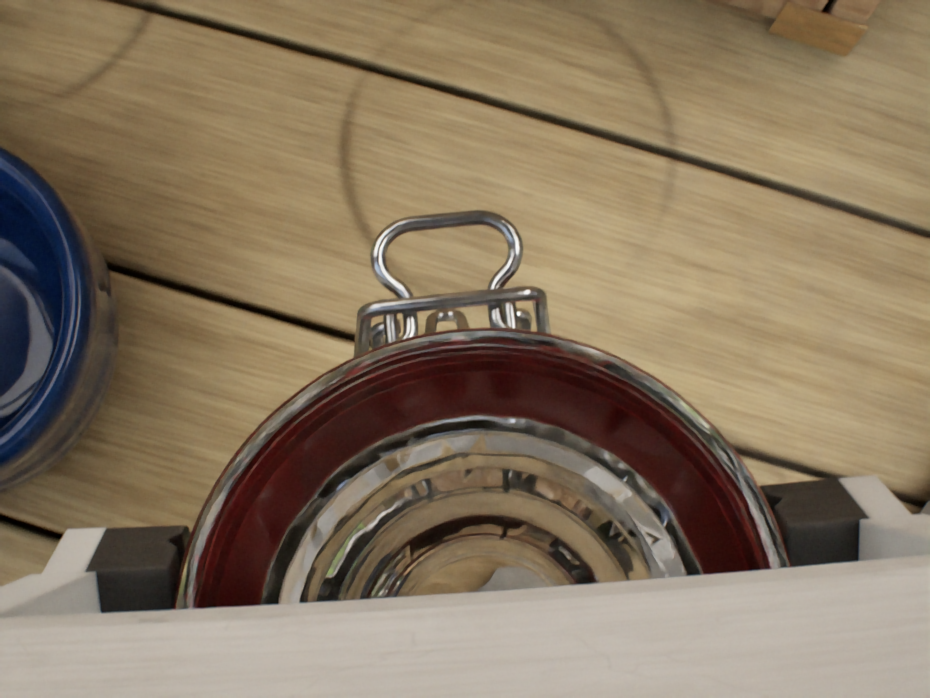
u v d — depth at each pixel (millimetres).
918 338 346
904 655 116
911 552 162
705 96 353
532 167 350
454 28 354
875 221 351
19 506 335
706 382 344
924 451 343
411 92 352
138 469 337
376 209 347
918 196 351
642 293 346
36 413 289
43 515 335
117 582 167
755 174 352
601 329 345
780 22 347
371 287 345
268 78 351
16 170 296
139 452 338
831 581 130
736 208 350
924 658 115
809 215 350
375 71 358
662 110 352
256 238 346
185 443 338
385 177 348
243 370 341
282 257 345
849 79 355
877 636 119
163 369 340
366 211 347
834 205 355
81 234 298
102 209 346
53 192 297
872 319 347
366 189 348
